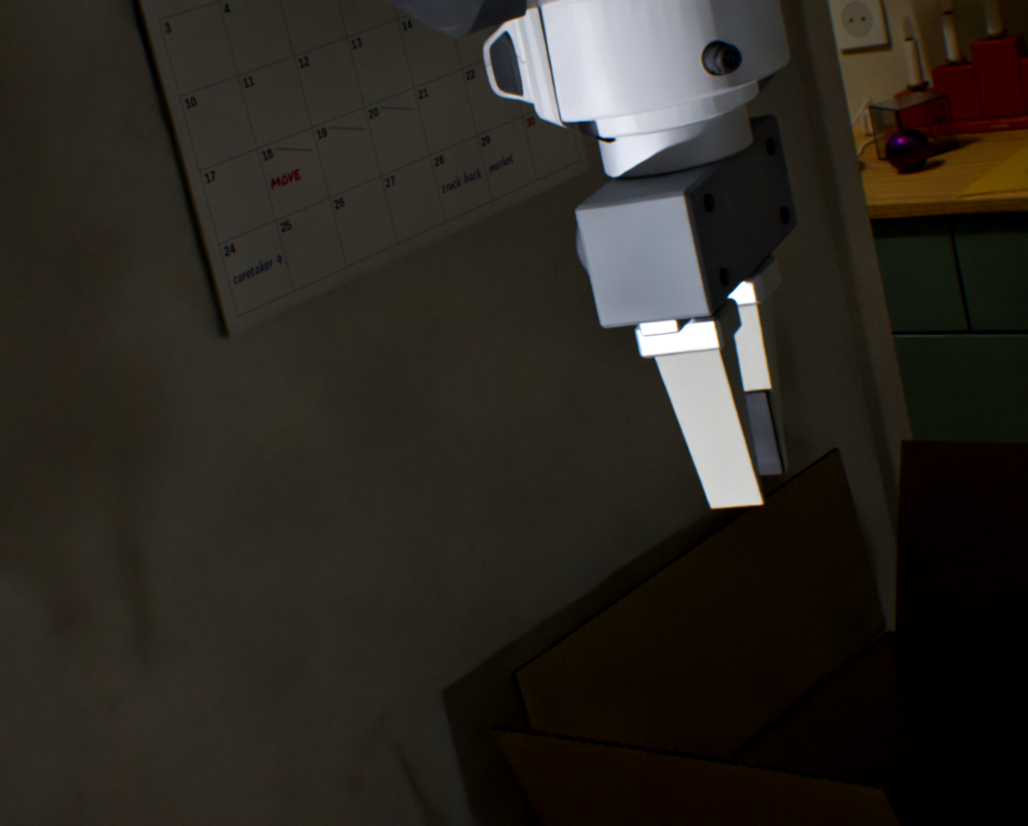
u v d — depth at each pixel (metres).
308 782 1.222
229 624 1.183
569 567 1.376
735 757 1.380
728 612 1.383
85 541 1.117
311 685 1.224
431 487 1.291
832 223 1.575
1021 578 1.444
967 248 2.925
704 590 1.369
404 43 1.266
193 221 1.167
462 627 1.309
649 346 0.799
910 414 3.065
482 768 1.320
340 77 1.231
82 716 1.116
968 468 1.475
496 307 1.332
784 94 1.539
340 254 1.230
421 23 1.276
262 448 1.200
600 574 1.397
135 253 1.140
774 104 1.531
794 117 1.547
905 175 3.090
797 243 1.549
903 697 1.513
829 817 1.089
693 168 0.791
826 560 1.459
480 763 1.318
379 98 1.252
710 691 1.365
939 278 2.966
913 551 1.496
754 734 1.392
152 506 1.147
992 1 3.186
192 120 1.156
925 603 1.487
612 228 0.773
